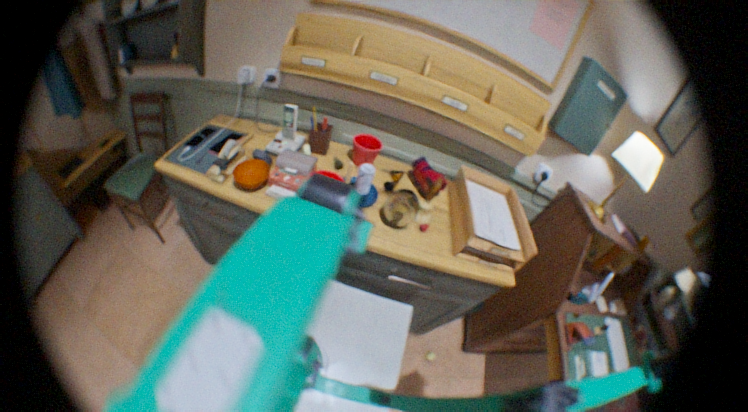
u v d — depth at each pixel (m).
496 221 0.694
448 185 0.914
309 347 0.295
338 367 0.480
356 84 0.699
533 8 0.397
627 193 0.684
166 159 0.639
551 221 0.837
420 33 0.596
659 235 0.721
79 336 0.476
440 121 0.807
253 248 0.138
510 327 0.855
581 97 0.490
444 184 0.774
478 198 0.762
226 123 0.882
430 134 0.838
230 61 0.759
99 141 1.002
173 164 0.642
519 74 0.589
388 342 0.555
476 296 0.741
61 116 0.558
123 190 0.815
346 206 0.214
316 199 0.207
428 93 0.669
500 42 0.529
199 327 0.084
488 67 0.604
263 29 0.652
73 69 0.533
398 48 0.642
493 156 0.843
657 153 0.333
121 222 1.106
